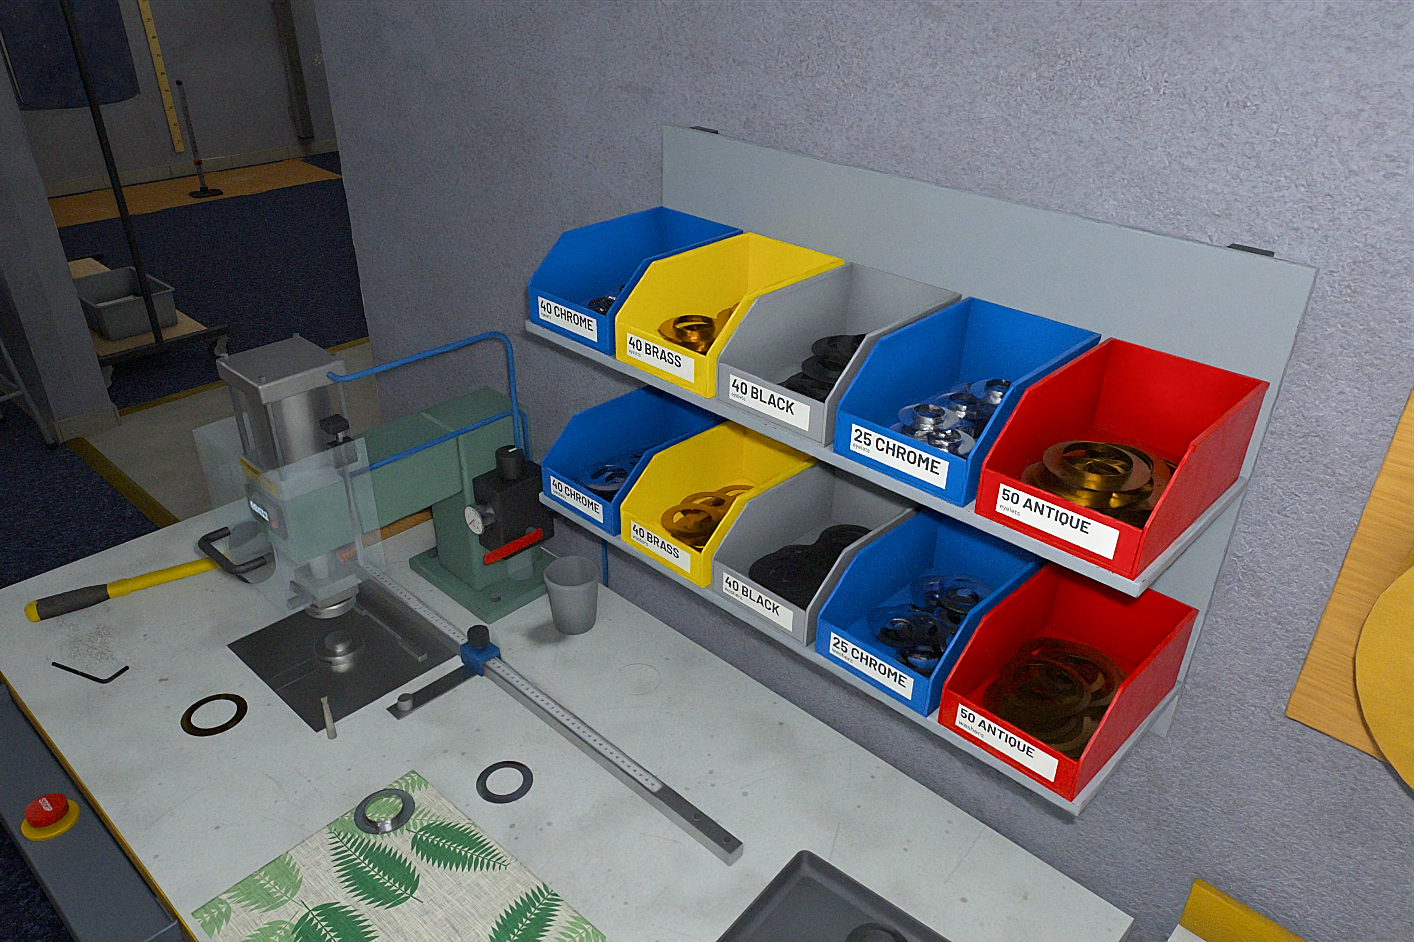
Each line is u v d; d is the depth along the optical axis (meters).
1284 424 0.812
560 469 1.185
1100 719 0.869
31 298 3.442
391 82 1.485
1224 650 0.915
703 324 1.004
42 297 3.464
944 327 0.906
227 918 1.058
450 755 1.255
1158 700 0.899
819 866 1.109
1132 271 0.830
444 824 1.164
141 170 6.519
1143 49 0.786
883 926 1.058
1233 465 0.792
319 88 7.154
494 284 1.490
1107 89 0.813
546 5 1.211
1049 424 0.812
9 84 3.199
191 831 1.152
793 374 0.969
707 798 1.204
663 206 1.168
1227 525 0.852
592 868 1.118
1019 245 0.888
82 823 1.200
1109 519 0.696
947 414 0.843
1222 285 0.787
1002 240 0.897
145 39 6.298
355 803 1.189
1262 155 0.756
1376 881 0.898
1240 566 0.878
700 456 1.150
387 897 1.082
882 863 1.131
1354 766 0.874
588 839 1.151
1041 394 0.778
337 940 1.039
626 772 1.210
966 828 1.175
